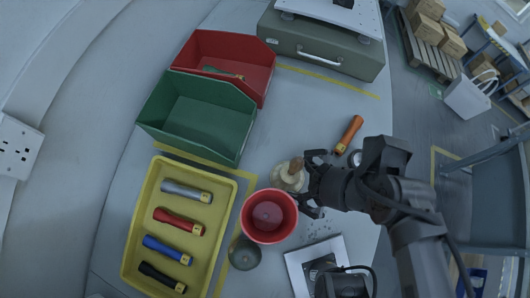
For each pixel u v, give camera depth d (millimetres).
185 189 432
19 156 159
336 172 317
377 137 254
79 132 330
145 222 424
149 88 555
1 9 89
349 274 280
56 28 183
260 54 537
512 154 651
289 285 391
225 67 578
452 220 1162
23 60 155
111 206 434
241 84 448
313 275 349
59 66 218
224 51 556
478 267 827
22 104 166
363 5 477
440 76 1594
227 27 650
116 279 366
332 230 437
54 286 247
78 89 297
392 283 1024
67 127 293
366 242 425
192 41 495
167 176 466
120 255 391
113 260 384
